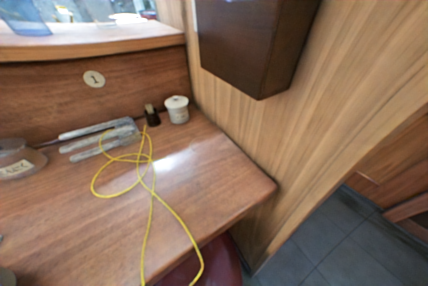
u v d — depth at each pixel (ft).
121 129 1.408
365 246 3.126
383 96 0.521
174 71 1.679
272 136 0.997
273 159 1.074
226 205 1.015
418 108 0.465
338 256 3.009
